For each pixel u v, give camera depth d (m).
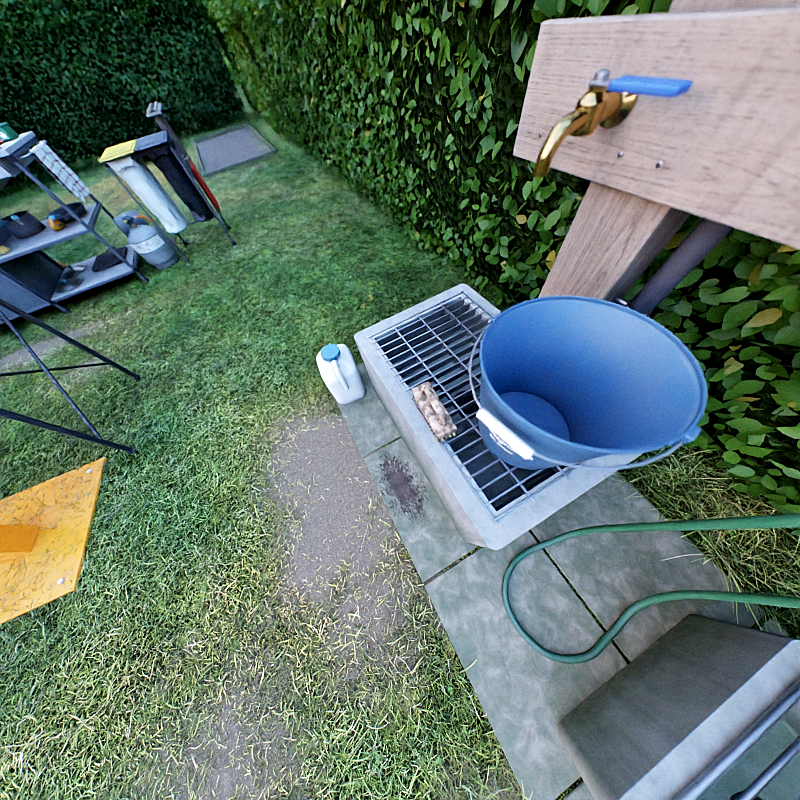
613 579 0.720
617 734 0.500
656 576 0.711
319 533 0.888
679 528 0.447
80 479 1.120
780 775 0.500
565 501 0.501
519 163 0.835
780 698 0.436
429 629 0.721
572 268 0.545
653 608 0.679
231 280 1.820
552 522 0.810
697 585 0.690
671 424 0.321
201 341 1.511
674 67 0.304
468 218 1.171
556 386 0.565
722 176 0.310
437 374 0.697
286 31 1.841
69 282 1.855
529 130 0.475
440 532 0.837
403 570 0.800
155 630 0.793
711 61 0.281
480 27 0.758
